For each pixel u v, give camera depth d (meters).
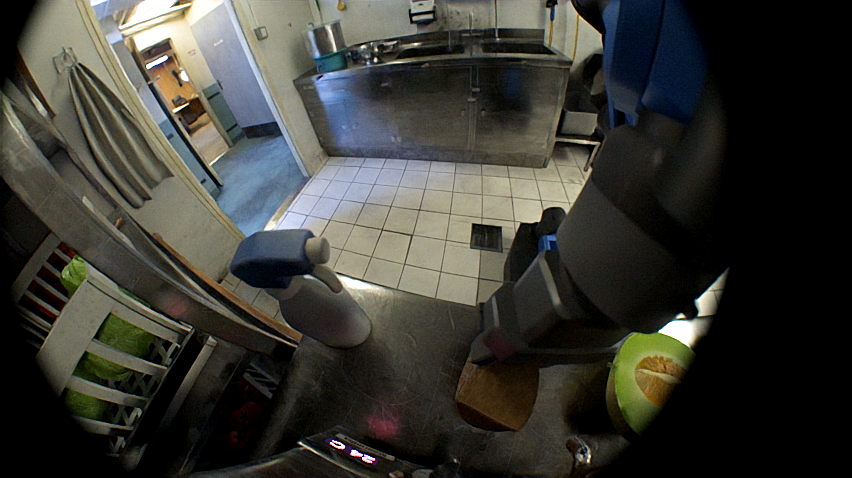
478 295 1.027
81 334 0.095
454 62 1.246
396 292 0.336
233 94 2.904
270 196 2.113
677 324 0.123
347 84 1.665
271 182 2.300
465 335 0.261
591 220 0.075
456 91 1.392
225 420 0.393
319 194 1.956
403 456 0.162
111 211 0.718
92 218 0.098
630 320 0.050
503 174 1.606
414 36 1.732
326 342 0.250
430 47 1.660
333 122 1.986
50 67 0.369
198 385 0.197
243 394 0.417
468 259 1.193
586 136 1.259
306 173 2.161
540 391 0.173
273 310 1.218
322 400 0.233
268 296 1.299
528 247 0.974
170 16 2.098
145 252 0.430
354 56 1.756
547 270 0.104
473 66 1.235
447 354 0.249
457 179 1.694
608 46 0.056
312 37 1.474
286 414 0.220
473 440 0.158
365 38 1.916
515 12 1.293
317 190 2.005
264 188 2.246
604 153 0.074
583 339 0.083
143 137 0.817
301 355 0.287
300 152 2.000
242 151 3.174
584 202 0.083
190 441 0.136
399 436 0.183
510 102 1.284
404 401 0.216
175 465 0.106
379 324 0.303
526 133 1.371
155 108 1.620
